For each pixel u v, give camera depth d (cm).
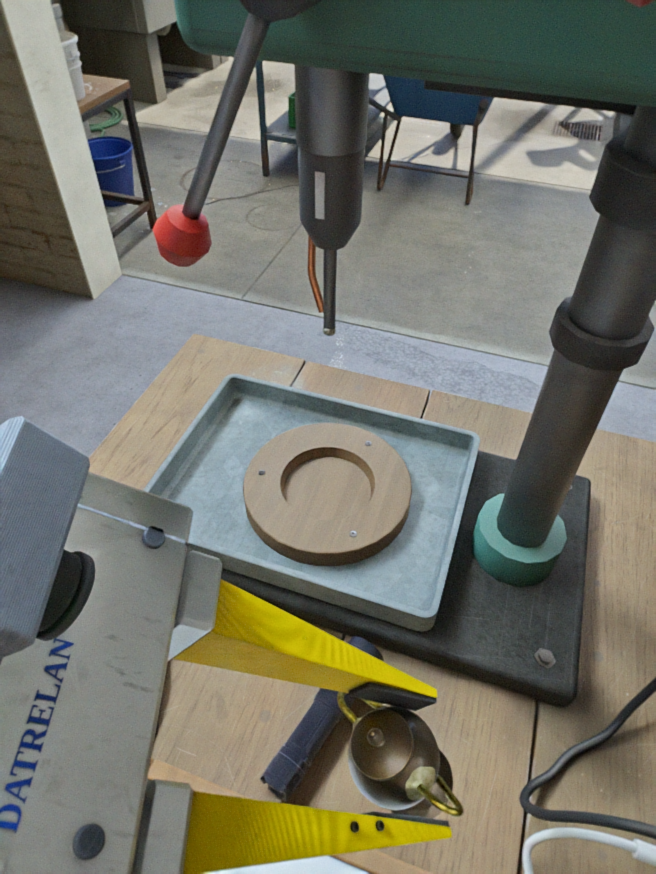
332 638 21.1
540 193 316.3
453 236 283.8
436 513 61.8
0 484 9.5
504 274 261.2
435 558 58.1
